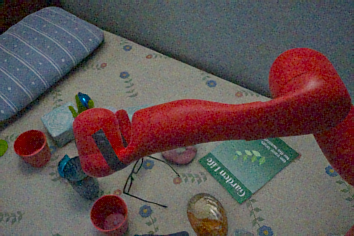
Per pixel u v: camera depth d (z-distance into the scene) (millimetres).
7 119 1371
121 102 1373
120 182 1162
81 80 1465
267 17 1180
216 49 1427
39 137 1223
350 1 985
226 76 1505
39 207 1134
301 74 467
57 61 1406
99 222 1047
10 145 1292
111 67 1496
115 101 1379
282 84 481
